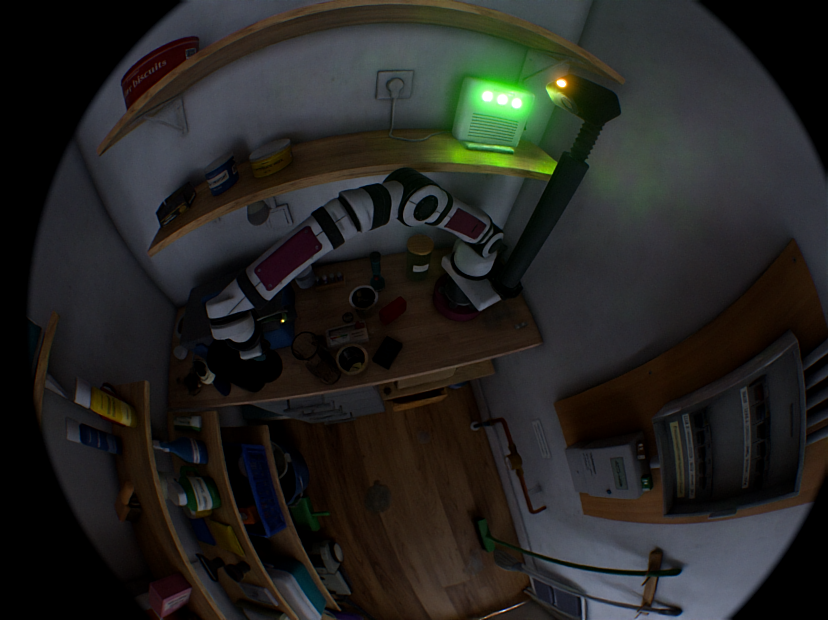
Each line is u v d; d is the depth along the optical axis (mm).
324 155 364
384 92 350
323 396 696
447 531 1110
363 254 841
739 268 145
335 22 107
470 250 598
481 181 682
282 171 330
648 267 373
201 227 433
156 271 407
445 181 656
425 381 1006
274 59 151
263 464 732
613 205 417
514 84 373
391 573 895
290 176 322
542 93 395
